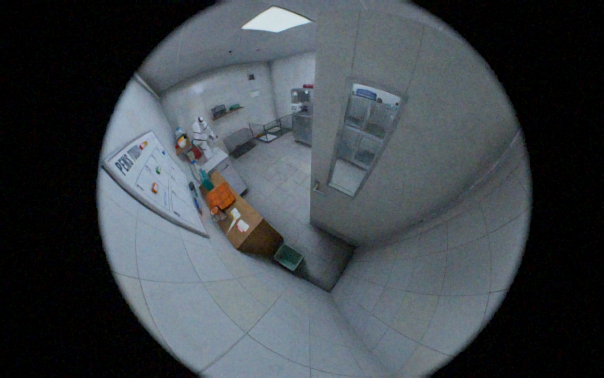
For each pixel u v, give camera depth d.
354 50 0.151
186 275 0.125
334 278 1.253
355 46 0.137
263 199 1.913
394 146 0.357
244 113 2.398
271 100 2.830
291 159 2.559
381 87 0.220
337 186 0.785
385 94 1.401
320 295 0.852
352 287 0.797
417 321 0.121
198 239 0.317
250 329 0.125
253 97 2.267
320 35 0.129
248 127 2.820
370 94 1.255
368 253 1.020
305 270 1.310
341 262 1.386
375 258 0.819
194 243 0.269
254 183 2.111
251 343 0.079
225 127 2.170
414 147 0.304
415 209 0.492
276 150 2.770
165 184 0.256
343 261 1.394
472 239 0.120
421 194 0.411
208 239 0.401
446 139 0.193
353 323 0.386
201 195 0.818
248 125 2.771
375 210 0.709
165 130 0.482
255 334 0.116
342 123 0.407
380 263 0.695
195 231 0.326
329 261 1.394
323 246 1.519
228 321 0.107
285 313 0.300
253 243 0.786
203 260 0.246
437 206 0.378
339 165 2.512
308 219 1.752
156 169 0.202
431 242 0.343
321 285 1.193
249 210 0.791
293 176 2.251
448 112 0.131
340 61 0.204
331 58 0.204
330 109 0.384
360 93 1.360
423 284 0.238
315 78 0.294
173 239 0.167
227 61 0.804
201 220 0.451
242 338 0.081
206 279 0.184
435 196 0.359
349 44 0.137
